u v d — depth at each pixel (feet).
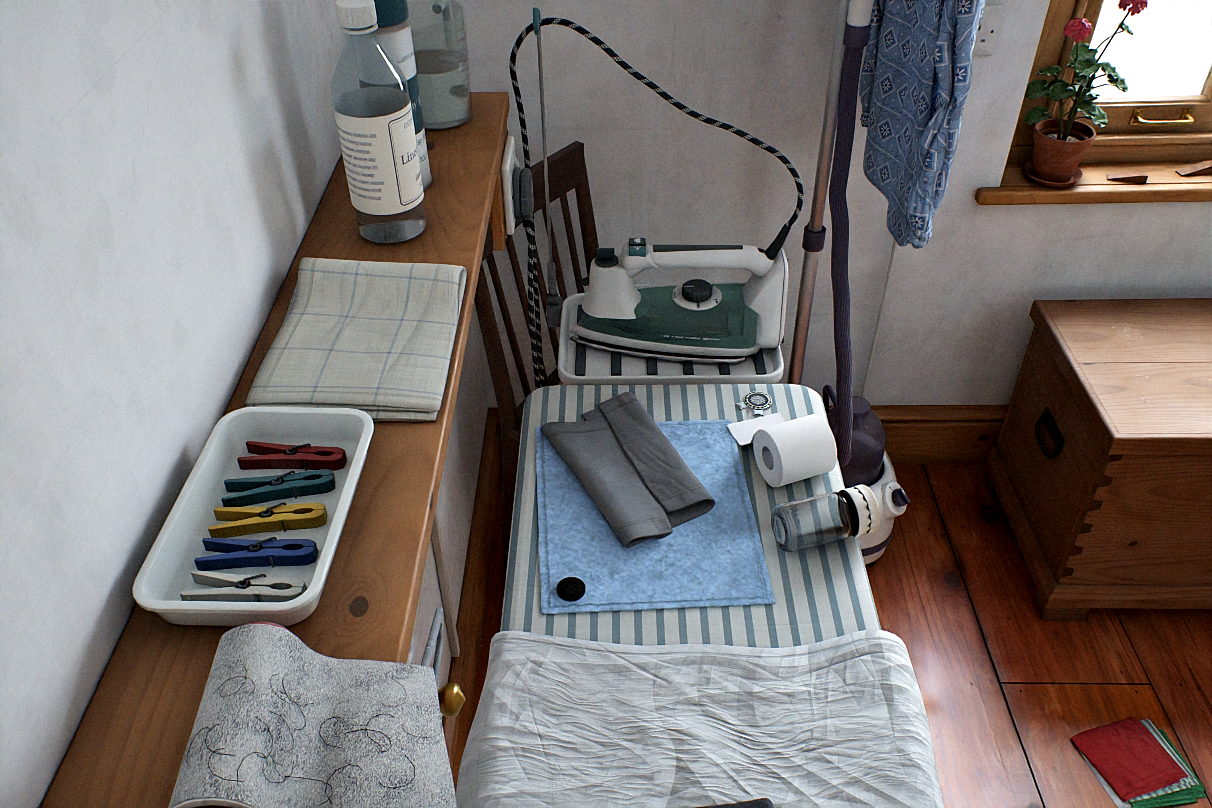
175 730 1.840
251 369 2.658
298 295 2.827
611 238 6.820
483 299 5.603
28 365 1.709
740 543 3.579
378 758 1.718
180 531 2.121
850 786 2.870
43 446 1.751
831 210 5.266
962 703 6.356
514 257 5.843
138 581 1.979
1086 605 6.701
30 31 1.731
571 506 3.728
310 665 1.856
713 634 3.287
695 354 4.438
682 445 3.977
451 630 5.830
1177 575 6.576
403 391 2.517
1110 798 5.878
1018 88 6.162
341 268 2.869
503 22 5.915
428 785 1.686
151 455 2.148
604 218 6.724
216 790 1.582
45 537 1.757
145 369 2.124
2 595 1.637
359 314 2.785
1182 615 6.871
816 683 3.128
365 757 1.719
